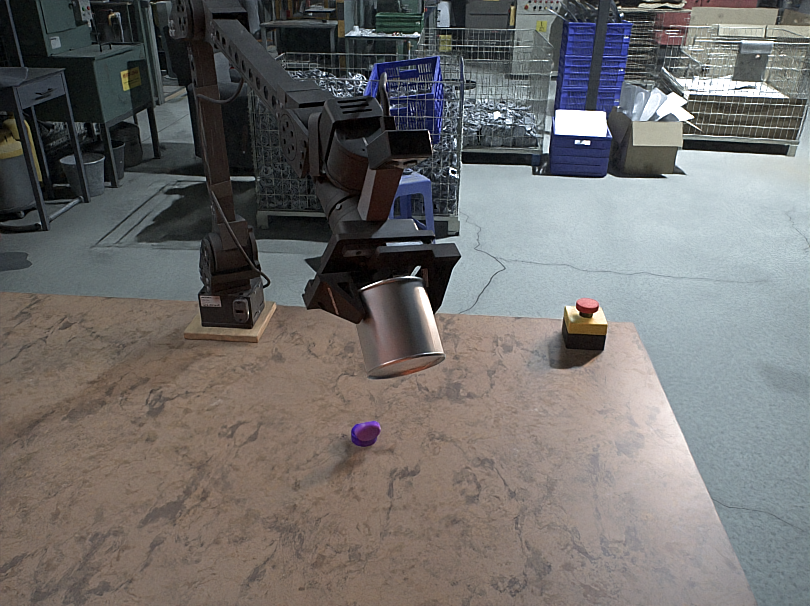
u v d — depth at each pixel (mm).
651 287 3485
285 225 4207
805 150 5924
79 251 3819
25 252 3799
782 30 6329
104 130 4646
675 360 2867
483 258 3790
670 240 4053
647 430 1032
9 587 769
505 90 8287
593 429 1033
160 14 8167
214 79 1088
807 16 6881
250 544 828
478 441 1005
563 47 6831
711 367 2821
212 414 1056
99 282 3472
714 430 2451
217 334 1246
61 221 4228
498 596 765
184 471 941
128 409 1065
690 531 853
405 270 693
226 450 981
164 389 1114
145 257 3755
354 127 634
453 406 1081
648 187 4955
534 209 4511
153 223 4214
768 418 2517
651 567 803
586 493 911
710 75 6925
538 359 1207
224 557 810
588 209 4522
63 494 900
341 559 809
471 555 816
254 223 4232
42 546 822
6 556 808
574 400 1099
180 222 4234
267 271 3610
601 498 903
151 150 5708
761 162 5572
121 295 3346
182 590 768
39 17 4341
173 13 1013
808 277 3612
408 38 6262
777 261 3794
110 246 3887
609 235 4114
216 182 1144
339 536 840
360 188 648
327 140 641
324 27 6392
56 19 4511
